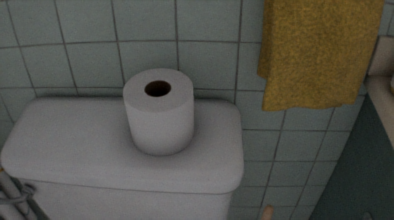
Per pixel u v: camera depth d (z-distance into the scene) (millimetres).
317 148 767
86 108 632
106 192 565
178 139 530
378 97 553
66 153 545
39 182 562
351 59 490
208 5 533
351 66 501
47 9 538
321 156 787
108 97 660
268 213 747
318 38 479
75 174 519
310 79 534
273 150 775
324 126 715
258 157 795
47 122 602
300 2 441
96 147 556
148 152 542
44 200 613
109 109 629
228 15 545
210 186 515
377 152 580
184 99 496
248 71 623
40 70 636
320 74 524
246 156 793
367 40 471
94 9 541
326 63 506
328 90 538
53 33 574
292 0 440
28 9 536
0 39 580
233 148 557
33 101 652
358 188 656
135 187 527
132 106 485
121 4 535
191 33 572
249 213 982
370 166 607
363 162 643
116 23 561
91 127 593
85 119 608
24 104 705
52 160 532
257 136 744
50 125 596
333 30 462
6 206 798
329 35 470
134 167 526
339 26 455
